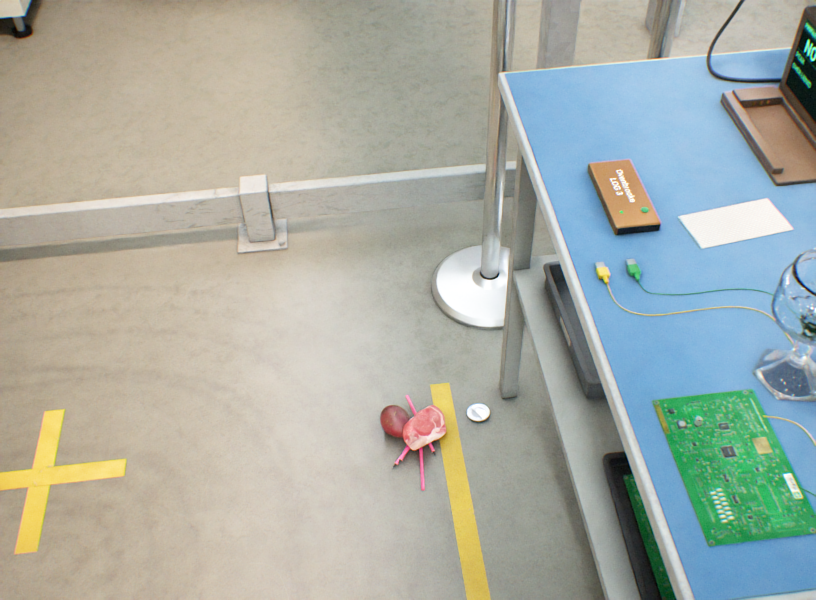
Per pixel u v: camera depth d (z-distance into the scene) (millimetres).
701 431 1050
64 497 2058
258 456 2123
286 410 2218
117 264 2612
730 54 1642
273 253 2627
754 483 999
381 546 1948
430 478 2067
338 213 2635
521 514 1994
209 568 1923
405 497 2033
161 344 2385
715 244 1279
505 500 2021
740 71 1600
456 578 1891
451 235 2662
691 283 1227
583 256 1271
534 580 1883
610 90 1569
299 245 2649
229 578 1905
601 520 1476
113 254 2643
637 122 1498
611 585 1396
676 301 1203
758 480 1002
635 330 1168
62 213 2515
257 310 2464
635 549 1433
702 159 1422
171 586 1896
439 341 2365
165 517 2014
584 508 1493
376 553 1937
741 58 1631
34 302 2510
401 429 2109
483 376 2277
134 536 1982
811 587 913
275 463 2108
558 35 2922
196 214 2574
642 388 1100
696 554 942
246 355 2349
